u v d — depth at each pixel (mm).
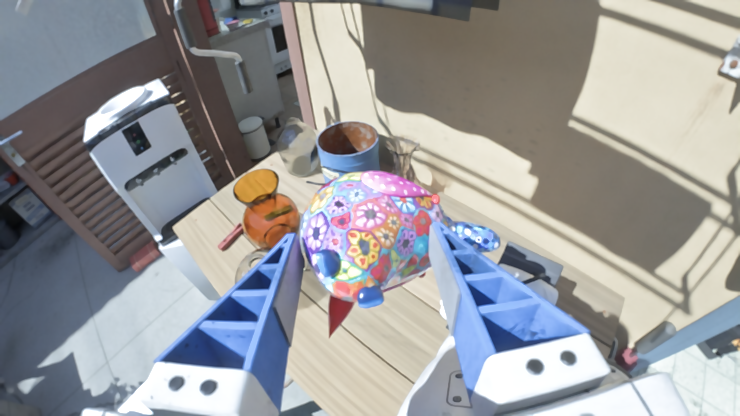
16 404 818
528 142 452
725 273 289
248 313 96
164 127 823
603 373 55
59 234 1782
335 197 124
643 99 280
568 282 492
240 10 2640
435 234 119
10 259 1614
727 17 165
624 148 335
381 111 651
